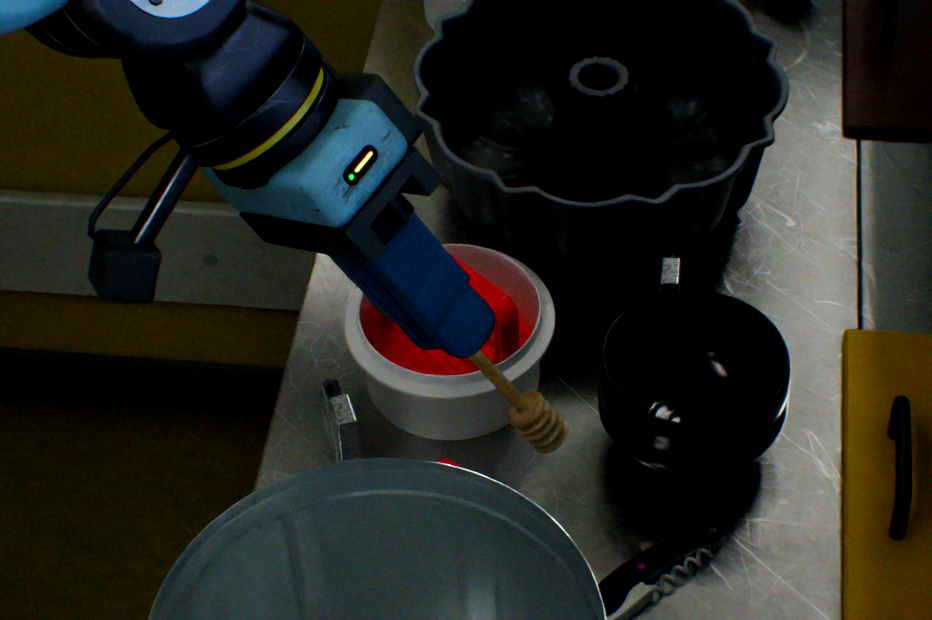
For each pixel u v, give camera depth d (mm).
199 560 850
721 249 1384
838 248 1380
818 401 1284
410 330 886
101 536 2305
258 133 788
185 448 2394
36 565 2279
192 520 2316
